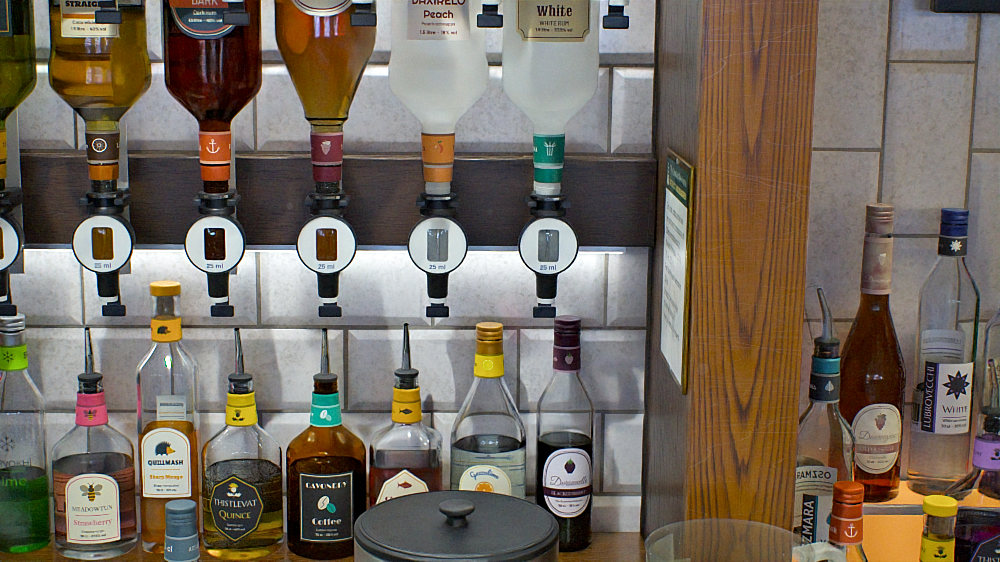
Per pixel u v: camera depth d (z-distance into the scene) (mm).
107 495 1799
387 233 1821
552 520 1669
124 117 1783
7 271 1736
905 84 1832
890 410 1813
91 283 1848
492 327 1804
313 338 1869
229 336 1866
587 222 1826
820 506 1737
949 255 1817
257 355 1870
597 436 1905
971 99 1841
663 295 1709
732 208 1528
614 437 1904
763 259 1539
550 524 1658
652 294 1862
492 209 1819
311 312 1863
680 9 1653
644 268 1865
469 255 1856
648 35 1813
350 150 1830
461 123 1825
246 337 1866
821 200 1856
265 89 1811
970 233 1872
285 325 1869
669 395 1720
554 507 1840
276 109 1815
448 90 1665
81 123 1812
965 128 1846
